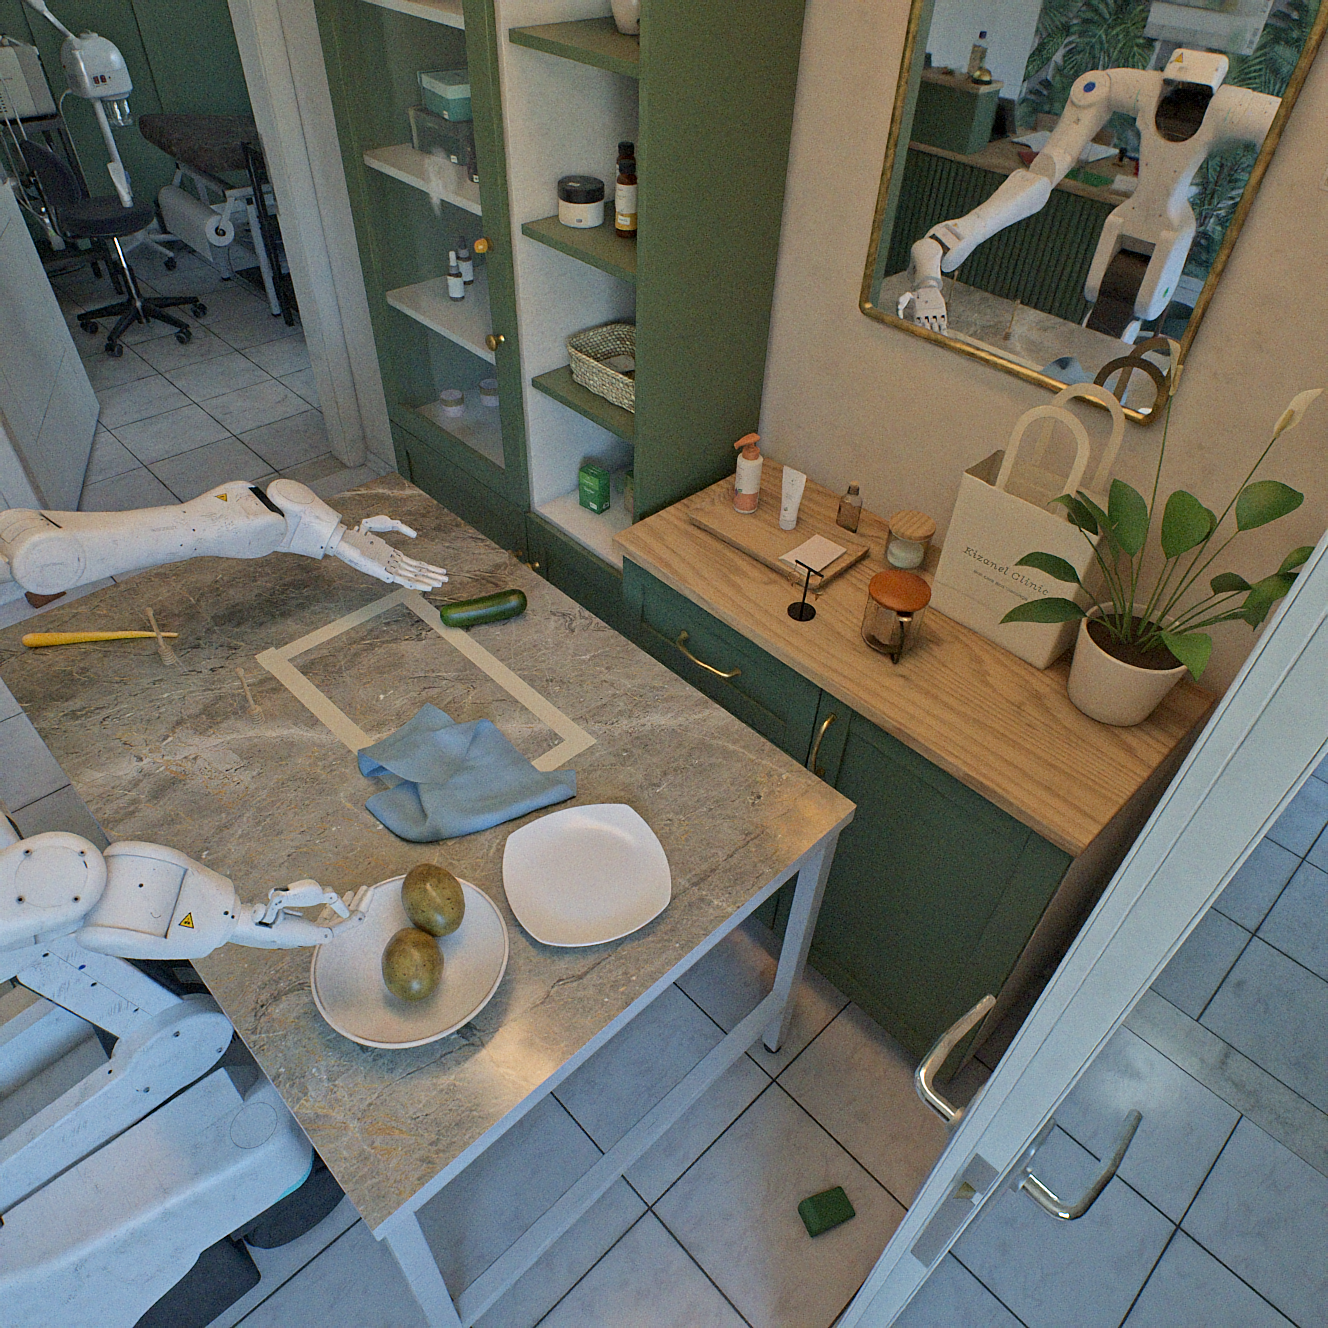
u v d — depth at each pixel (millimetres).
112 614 1621
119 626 1599
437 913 1128
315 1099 1043
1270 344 1198
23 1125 1283
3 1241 1262
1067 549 1333
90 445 3412
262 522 1417
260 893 1231
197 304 4244
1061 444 1464
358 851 1284
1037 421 1475
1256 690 387
